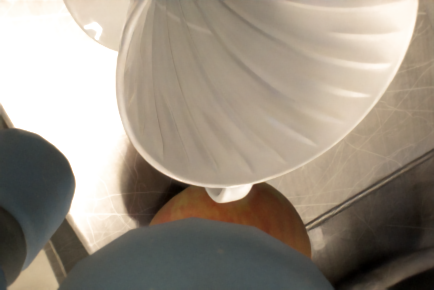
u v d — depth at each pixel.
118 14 0.282
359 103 0.265
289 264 0.052
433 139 0.436
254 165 0.261
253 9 0.277
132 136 0.224
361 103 0.265
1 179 0.146
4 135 0.158
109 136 0.330
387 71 0.259
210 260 0.050
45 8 0.280
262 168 0.262
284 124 0.267
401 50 0.255
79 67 0.302
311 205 0.421
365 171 0.425
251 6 0.277
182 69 0.263
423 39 0.383
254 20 0.276
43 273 1.647
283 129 0.267
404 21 0.250
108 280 0.050
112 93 0.317
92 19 0.279
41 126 0.311
